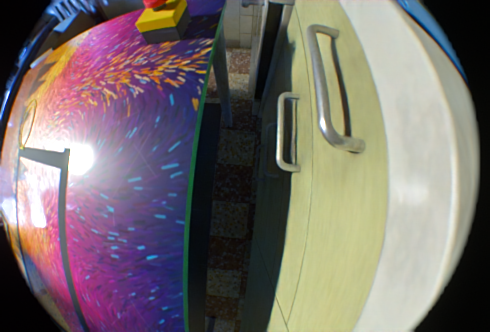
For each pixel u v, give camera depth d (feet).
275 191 1.274
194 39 0.737
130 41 0.759
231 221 2.882
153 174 0.625
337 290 0.304
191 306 1.931
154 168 0.629
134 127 0.659
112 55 0.746
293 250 0.697
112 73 0.719
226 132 3.138
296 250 0.661
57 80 0.755
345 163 0.401
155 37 0.692
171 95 0.680
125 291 0.535
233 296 2.629
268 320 0.780
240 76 3.338
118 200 0.608
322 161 0.546
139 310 0.518
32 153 0.655
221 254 2.782
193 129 0.653
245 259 2.764
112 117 0.671
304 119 0.757
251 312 1.414
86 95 0.703
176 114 0.664
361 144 0.319
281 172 1.147
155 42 0.730
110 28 0.810
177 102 0.674
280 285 0.758
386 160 0.245
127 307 0.517
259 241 1.731
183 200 0.609
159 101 0.677
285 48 1.168
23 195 0.600
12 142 0.692
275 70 1.648
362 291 0.219
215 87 3.299
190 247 2.100
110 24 0.822
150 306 0.526
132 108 0.675
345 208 0.373
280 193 1.110
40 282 0.470
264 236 1.483
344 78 0.397
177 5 0.580
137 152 0.641
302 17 0.702
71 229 0.579
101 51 0.763
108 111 0.678
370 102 0.293
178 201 0.609
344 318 0.228
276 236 1.052
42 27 1.146
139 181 0.621
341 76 0.413
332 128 0.325
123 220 0.595
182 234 0.588
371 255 0.236
